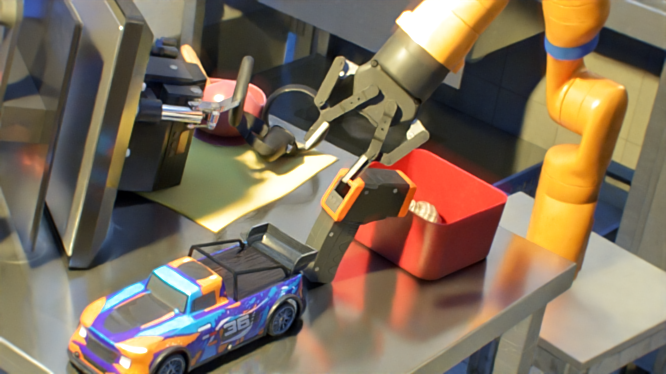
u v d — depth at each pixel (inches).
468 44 61.62
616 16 115.20
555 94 83.25
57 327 64.33
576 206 85.21
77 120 68.44
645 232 118.64
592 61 149.54
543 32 152.18
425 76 61.36
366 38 132.70
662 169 115.96
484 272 74.15
